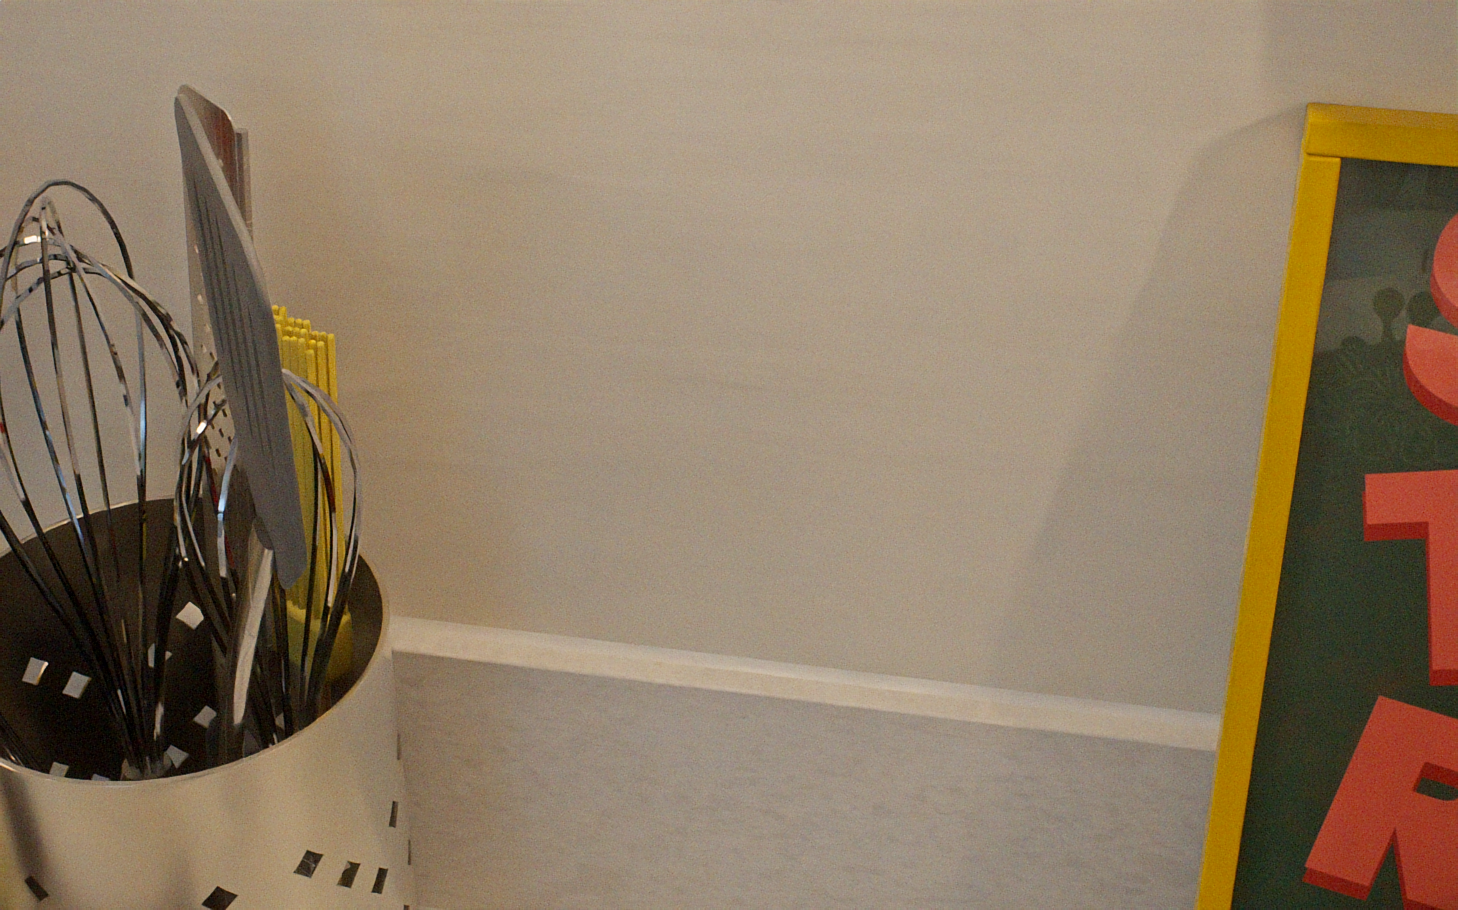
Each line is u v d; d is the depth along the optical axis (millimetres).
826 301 652
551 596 731
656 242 651
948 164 621
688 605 722
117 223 682
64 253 629
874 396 667
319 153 656
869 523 692
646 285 660
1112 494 670
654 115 629
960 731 715
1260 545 627
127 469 734
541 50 625
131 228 682
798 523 697
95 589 671
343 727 623
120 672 684
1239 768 655
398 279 674
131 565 701
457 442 704
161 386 712
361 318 685
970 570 695
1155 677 704
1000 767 720
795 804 744
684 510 702
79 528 665
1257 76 591
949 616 706
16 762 635
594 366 679
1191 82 596
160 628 661
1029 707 715
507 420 695
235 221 488
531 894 790
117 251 687
